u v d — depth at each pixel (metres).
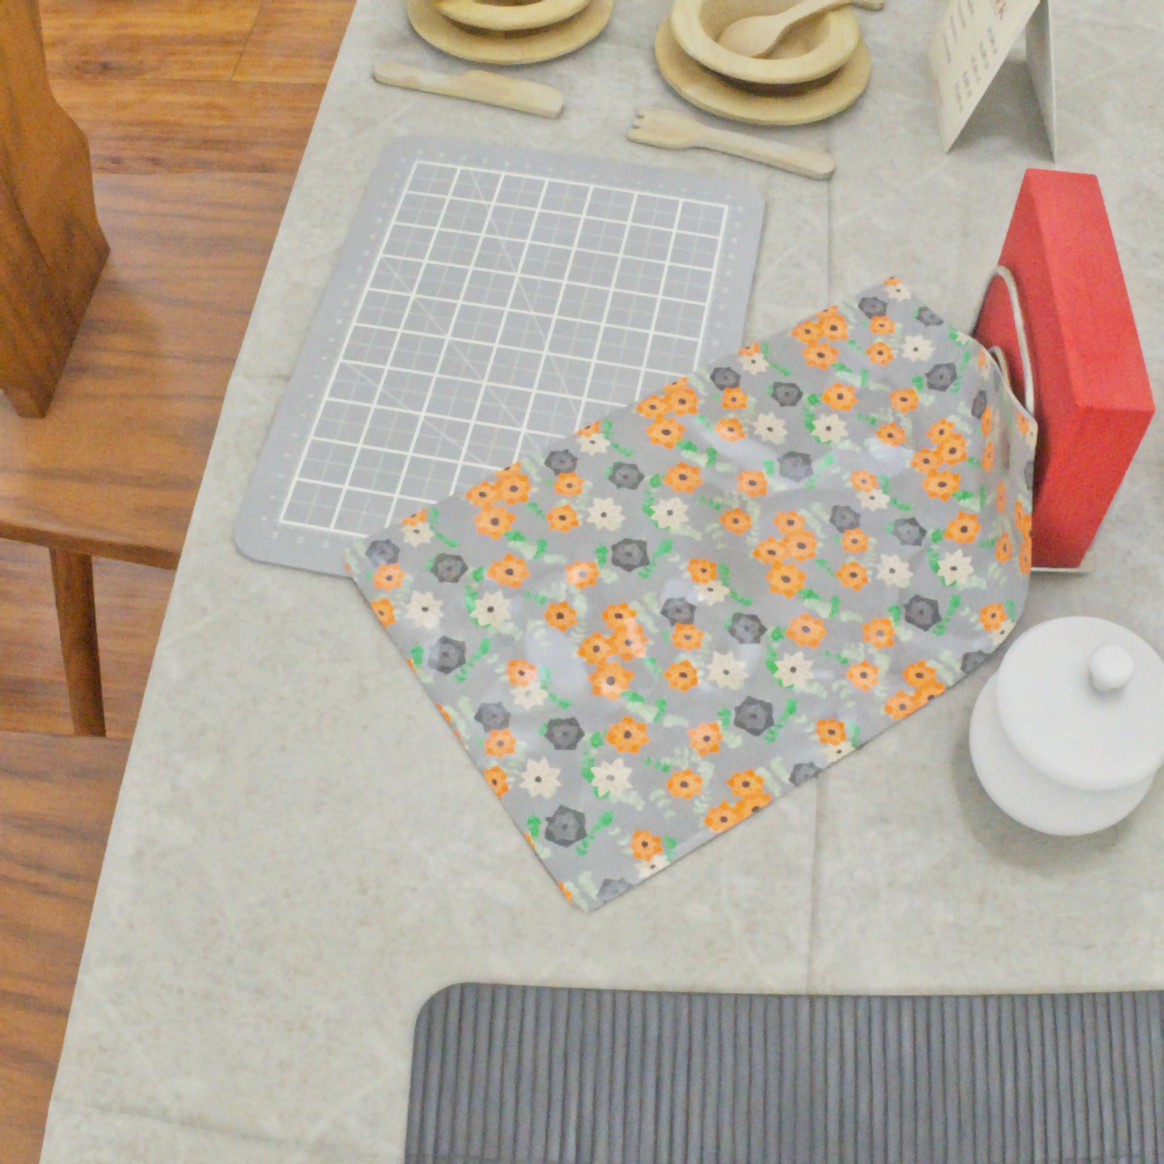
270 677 0.701
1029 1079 0.599
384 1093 0.598
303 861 0.653
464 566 0.730
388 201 0.862
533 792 0.671
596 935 0.638
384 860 0.654
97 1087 0.594
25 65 1.065
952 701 0.699
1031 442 0.668
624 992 0.621
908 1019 0.614
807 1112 0.593
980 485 0.747
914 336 0.813
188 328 1.195
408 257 0.838
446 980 0.626
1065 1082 0.597
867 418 0.784
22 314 1.100
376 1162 0.582
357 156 0.886
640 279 0.831
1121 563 0.741
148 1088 0.595
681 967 0.630
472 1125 0.589
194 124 1.995
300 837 0.659
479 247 0.843
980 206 0.873
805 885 0.650
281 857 0.654
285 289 0.828
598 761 0.680
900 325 0.818
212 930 0.634
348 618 0.718
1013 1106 0.593
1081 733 0.602
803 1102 0.595
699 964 0.631
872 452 0.773
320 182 0.874
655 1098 0.596
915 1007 0.617
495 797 0.671
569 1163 0.581
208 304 1.209
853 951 0.634
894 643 0.714
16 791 0.979
